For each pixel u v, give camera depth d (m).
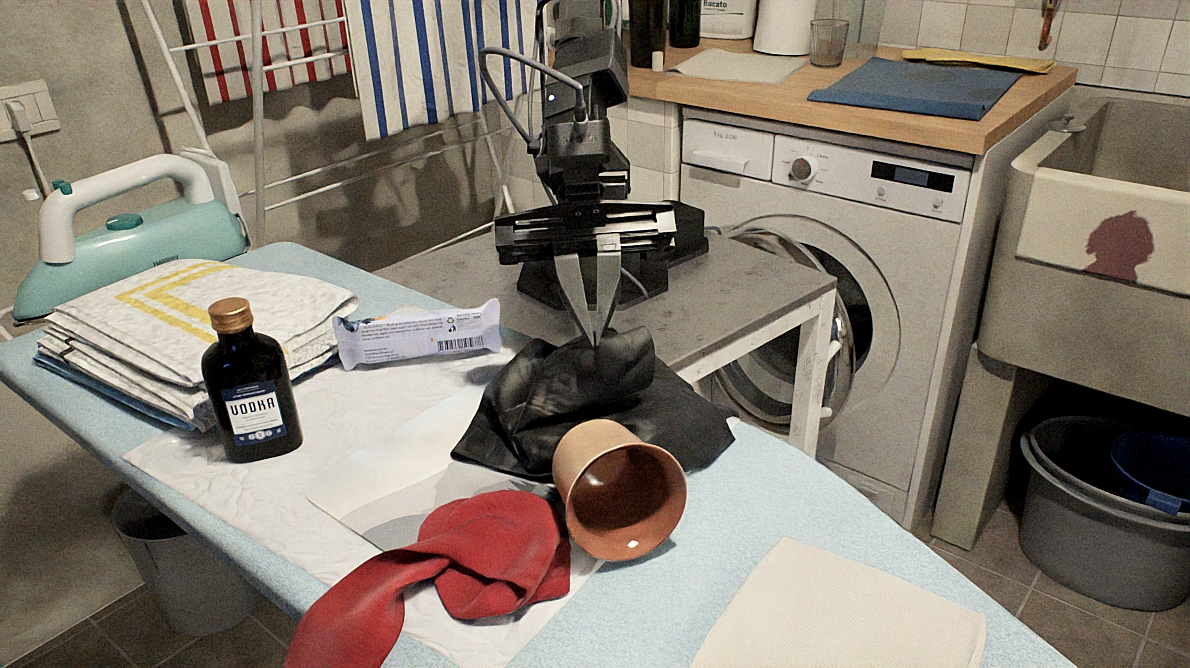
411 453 0.736
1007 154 1.566
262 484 0.710
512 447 0.732
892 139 1.522
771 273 1.200
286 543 0.648
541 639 0.564
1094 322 1.464
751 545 0.635
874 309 1.730
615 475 0.681
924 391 1.722
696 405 0.753
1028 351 1.558
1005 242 1.510
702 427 0.722
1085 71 1.835
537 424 0.722
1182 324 1.380
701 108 1.791
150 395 0.782
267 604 1.773
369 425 0.779
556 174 0.732
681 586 0.602
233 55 1.562
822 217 1.710
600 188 0.753
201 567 1.616
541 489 0.691
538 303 1.139
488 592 0.580
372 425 0.779
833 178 1.657
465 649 0.558
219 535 0.661
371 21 1.275
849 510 0.665
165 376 0.779
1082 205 1.395
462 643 0.562
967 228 1.531
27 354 0.909
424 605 0.591
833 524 0.652
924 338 1.675
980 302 1.750
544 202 2.184
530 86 0.995
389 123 1.356
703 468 0.714
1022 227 1.468
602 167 0.742
